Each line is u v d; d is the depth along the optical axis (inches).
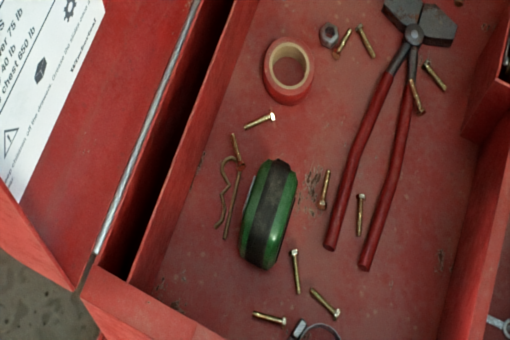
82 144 22.63
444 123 28.18
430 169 27.52
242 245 24.16
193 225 26.37
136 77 23.45
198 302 25.46
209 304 25.46
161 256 25.35
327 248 26.16
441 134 28.02
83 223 21.79
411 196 27.13
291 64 28.70
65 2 20.21
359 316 25.57
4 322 68.42
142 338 21.79
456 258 26.25
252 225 23.59
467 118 27.39
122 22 23.82
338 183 27.16
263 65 28.05
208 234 26.28
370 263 25.79
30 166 21.16
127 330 21.97
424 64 28.56
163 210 23.30
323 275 25.99
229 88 28.23
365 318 25.56
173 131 26.19
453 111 28.36
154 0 24.43
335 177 27.23
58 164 22.09
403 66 28.91
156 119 23.26
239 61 28.63
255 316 25.21
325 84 28.48
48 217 21.82
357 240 26.48
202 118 25.11
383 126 28.01
